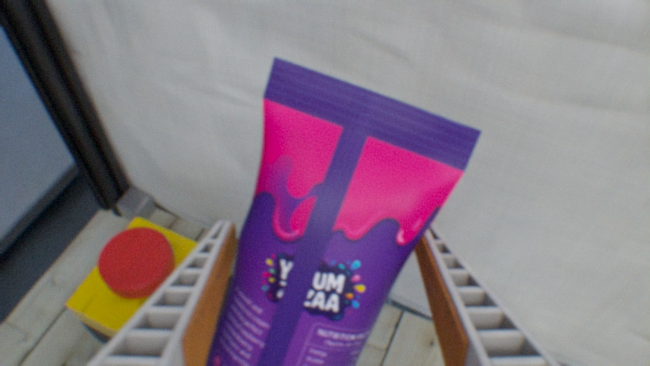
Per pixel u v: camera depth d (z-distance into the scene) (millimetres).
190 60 250
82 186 1414
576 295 260
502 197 227
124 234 282
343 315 138
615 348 280
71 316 335
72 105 303
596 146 187
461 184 233
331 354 142
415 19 183
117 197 372
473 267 275
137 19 241
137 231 284
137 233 283
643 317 250
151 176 361
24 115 1267
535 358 94
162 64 259
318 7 200
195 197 350
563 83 174
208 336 121
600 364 299
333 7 196
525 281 267
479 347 97
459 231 258
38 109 1280
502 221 239
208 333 121
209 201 347
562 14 156
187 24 233
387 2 183
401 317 336
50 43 274
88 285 290
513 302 286
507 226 240
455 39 181
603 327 271
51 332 328
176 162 326
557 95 178
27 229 1324
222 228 151
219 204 346
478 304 119
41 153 1186
